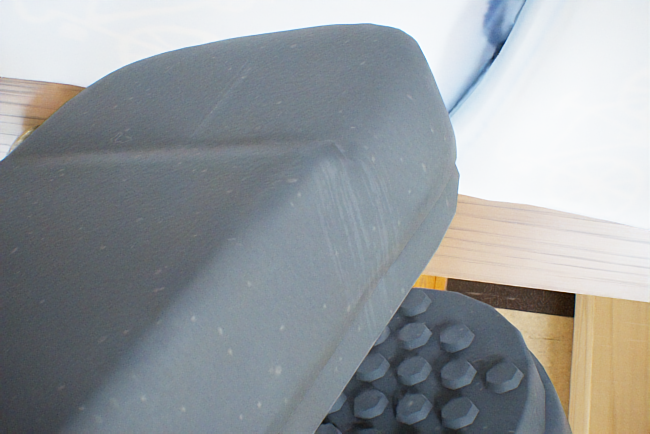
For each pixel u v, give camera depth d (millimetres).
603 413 1797
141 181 79
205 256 66
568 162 225
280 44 94
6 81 263
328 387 73
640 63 196
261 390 66
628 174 227
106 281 69
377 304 77
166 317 63
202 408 63
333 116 80
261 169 74
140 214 74
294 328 69
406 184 79
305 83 86
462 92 223
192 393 63
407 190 79
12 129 284
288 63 91
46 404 60
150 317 63
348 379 74
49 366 63
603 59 194
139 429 60
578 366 1972
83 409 59
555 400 98
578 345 2002
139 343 62
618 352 1834
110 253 71
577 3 182
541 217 284
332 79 85
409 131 80
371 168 76
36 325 67
